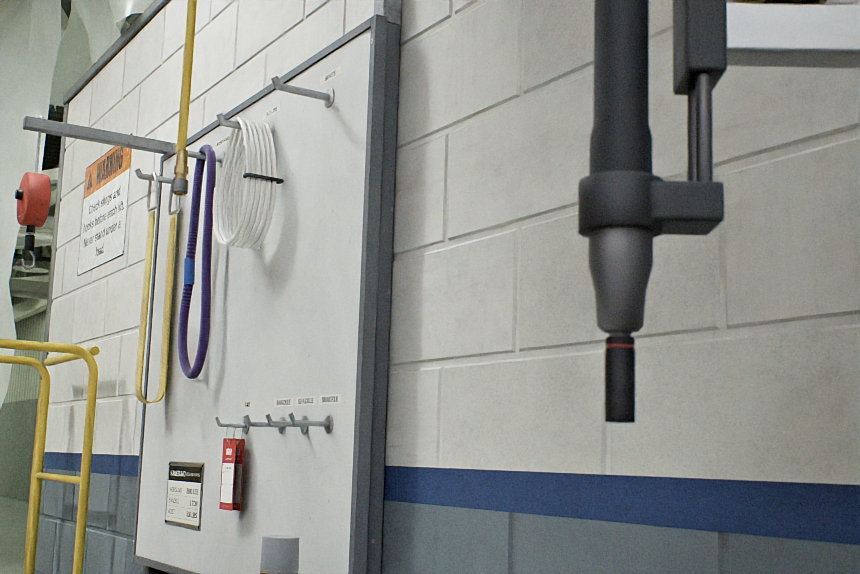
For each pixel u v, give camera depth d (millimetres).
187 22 1827
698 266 1333
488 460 1658
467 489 1697
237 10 2813
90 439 3235
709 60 814
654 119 1428
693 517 1294
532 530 1550
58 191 4291
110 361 3434
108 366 3447
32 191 2693
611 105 823
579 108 1565
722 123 1325
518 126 1688
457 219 1807
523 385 1605
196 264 2662
